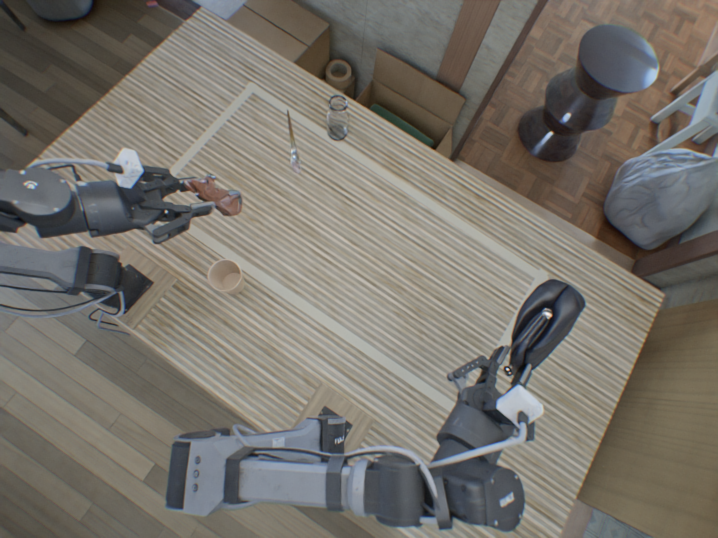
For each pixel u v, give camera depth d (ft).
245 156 3.310
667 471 3.874
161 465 4.850
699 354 4.314
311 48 4.717
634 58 5.018
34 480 4.711
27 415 4.896
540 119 6.218
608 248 6.105
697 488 3.516
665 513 3.654
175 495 1.497
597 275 3.242
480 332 3.041
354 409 2.788
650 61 5.023
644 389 4.757
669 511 3.630
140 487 4.770
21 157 5.824
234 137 3.352
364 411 2.822
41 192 1.399
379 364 2.920
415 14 4.236
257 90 3.497
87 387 5.032
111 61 6.388
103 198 1.633
